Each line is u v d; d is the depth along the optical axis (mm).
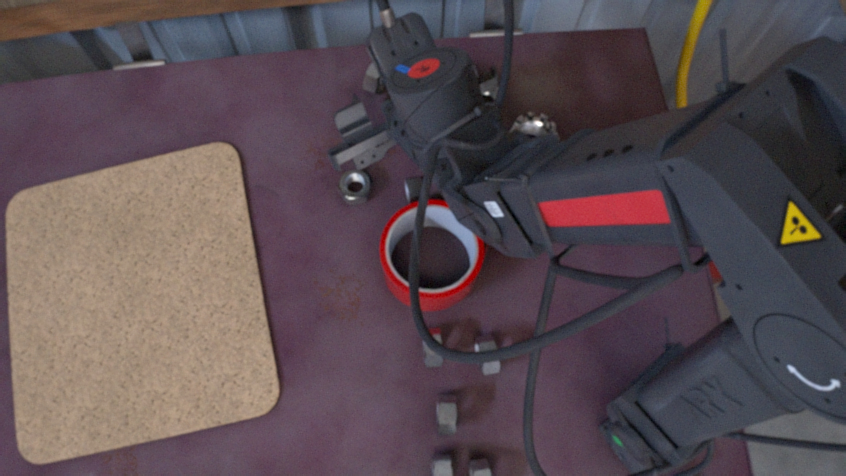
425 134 448
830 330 190
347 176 619
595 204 308
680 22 934
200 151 643
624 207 287
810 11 920
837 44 216
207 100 667
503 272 604
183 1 748
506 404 563
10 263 603
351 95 668
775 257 193
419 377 571
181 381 566
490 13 687
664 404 388
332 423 558
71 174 639
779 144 221
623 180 272
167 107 665
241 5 767
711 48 1005
